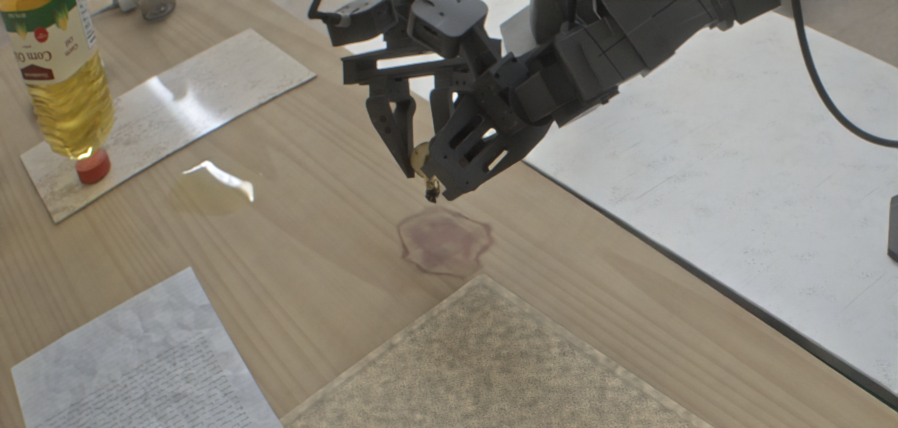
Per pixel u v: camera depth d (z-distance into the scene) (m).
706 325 0.841
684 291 0.868
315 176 0.968
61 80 0.834
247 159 0.989
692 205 1.039
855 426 0.771
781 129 1.143
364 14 0.714
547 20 1.213
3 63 1.176
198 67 1.123
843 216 1.037
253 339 0.809
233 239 0.899
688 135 1.127
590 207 0.944
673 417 0.766
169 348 0.796
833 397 0.791
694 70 1.228
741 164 1.092
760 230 1.015
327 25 0.725
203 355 0.792
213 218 0.920
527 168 0.983
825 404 0.786
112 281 0.854
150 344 0.799
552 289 0.864
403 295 0.852
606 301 0.856
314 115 1.046
